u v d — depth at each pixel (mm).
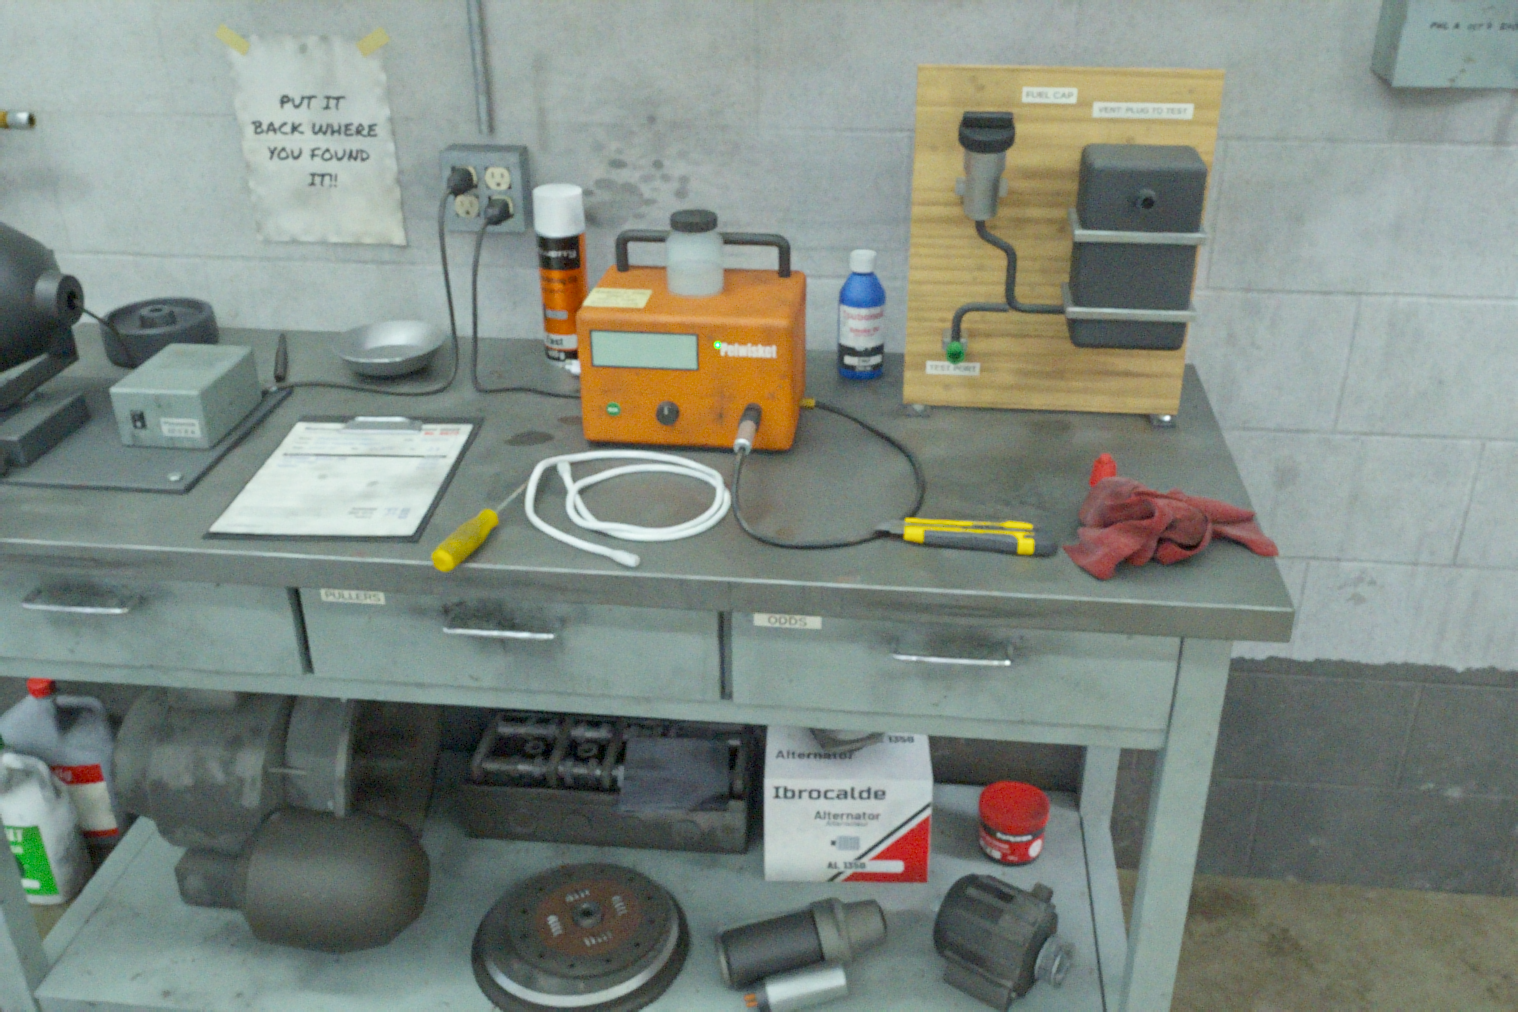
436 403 1809
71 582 1568
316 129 1918
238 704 1907
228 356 1730
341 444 1688
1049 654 1471
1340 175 1800
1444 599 2055
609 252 1955
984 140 1536
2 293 1598
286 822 1845
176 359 1722
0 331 1607
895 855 2055
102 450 1667
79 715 2360
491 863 2118
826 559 1448
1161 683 1472
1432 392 1916
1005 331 1734
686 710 1567
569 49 1835
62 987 1904
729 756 2209
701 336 1605
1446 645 2089
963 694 1505
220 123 1932
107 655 1610
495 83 1865
